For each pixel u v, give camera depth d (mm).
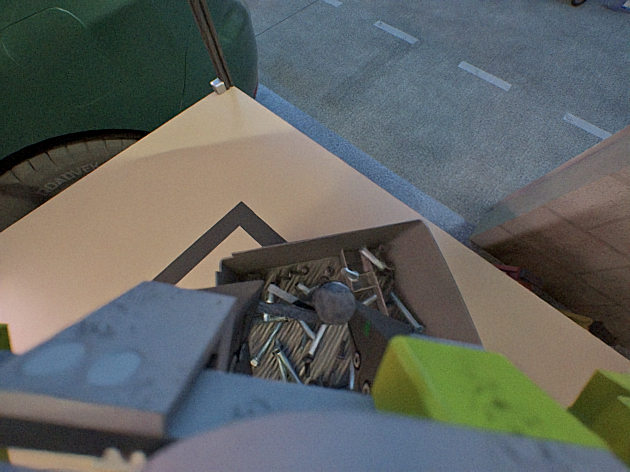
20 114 447
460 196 1291
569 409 53
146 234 307
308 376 238
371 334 76
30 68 425
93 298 274
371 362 73
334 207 327
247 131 379
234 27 760
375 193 337
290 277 279
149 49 562
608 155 685
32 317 265
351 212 324
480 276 292
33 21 403
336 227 315
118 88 548
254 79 980
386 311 248
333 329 262
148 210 320
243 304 69
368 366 75
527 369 253
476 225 1223
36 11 402
